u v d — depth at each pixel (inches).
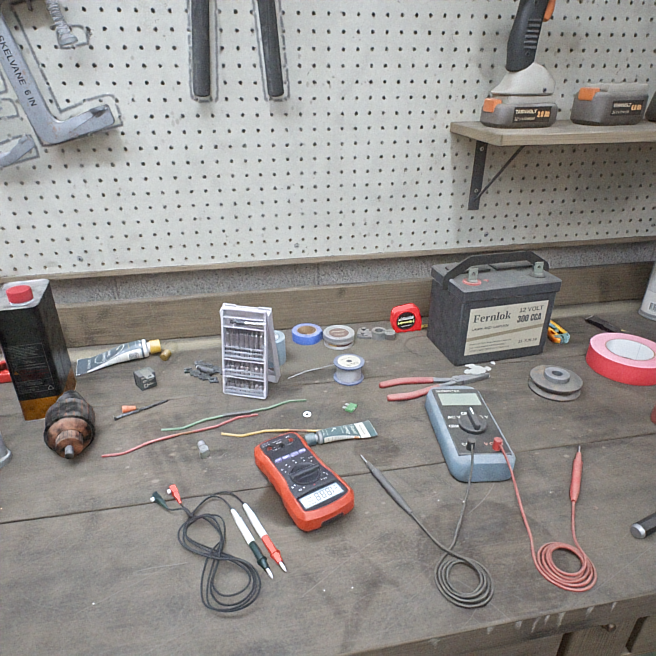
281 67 33.22
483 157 39.43
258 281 41.82
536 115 33.35
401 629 19.90
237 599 21.01
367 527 24.28
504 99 33.32
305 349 39.44
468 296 34.42
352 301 42.33
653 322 43.62
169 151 35.15
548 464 28.12
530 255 36.87
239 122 35.14
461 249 42.69
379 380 35.56
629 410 32.50
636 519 24.72
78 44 31.39
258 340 32.37
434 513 25.04
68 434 27.36
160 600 20.96
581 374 36.27
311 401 33.34
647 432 30.60
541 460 28.40
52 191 34.91
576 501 25.74
